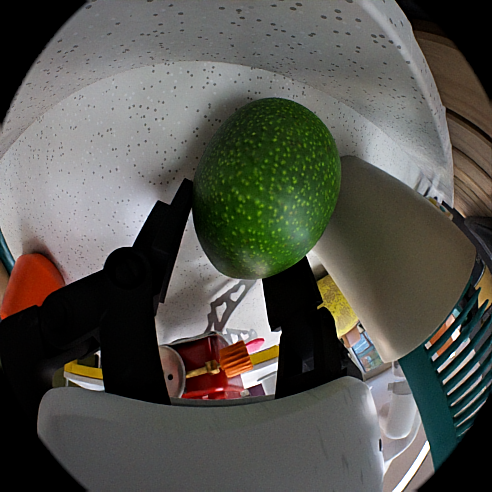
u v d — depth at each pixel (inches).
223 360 3.35
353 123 3.40
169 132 2.43
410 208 2.09
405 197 2.25
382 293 2.31
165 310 5.31
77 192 2.08
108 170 2.26
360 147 3.97
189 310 5.76
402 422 4.55
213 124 2.64
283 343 2.79
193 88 2.09
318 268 7.21
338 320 5.76
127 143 2.18
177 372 3.20
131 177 2.59
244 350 3.51
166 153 2.64
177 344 3.94
